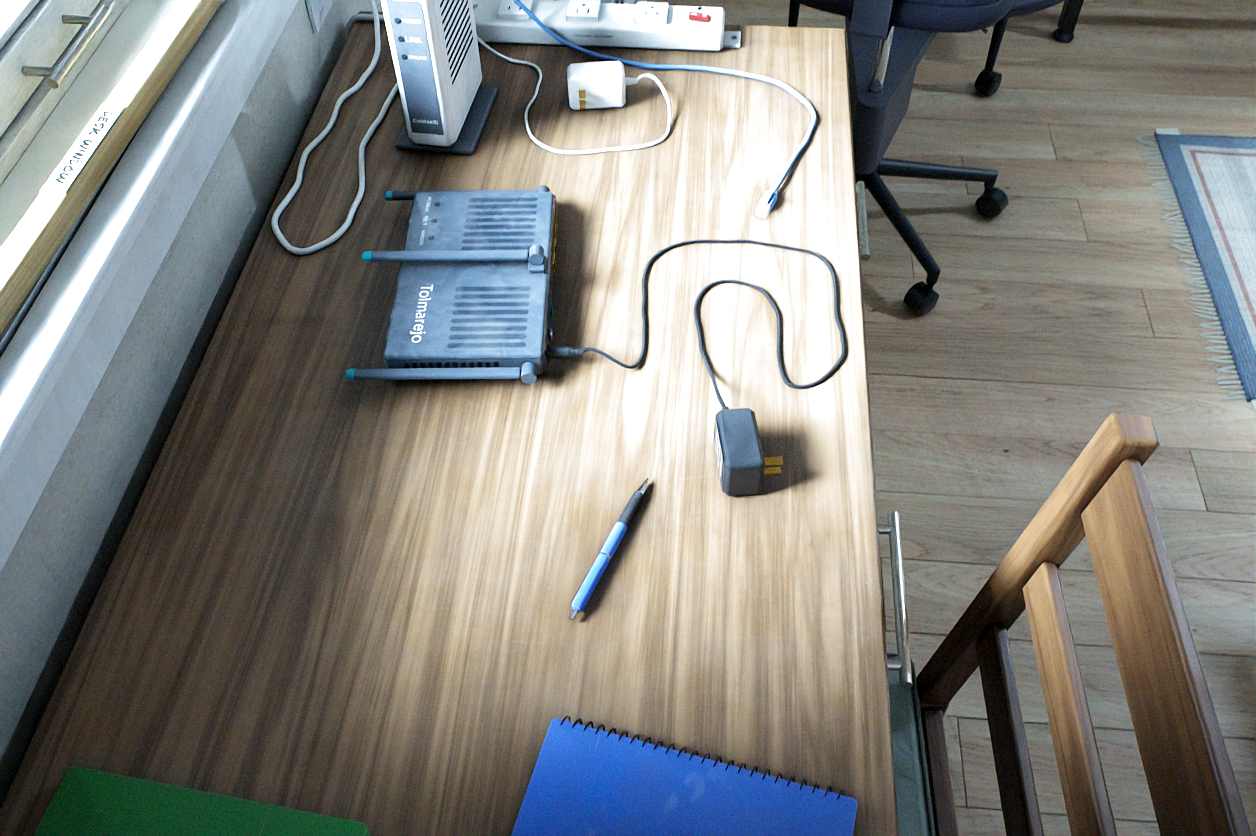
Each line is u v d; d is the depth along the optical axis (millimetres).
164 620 824
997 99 2489
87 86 932
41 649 811
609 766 738
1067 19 2591
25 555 785
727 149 1177
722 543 862
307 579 846
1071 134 2404
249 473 910
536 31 1289
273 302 1037
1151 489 1804
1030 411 1911
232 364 988
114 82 935
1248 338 2009
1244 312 2051
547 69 1275
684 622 819
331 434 936
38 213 789
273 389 968
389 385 970
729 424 881
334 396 962
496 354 949
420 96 1116
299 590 839
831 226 1097
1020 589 934
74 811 722
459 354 949
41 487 774
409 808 733
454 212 1065
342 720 773
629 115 1217
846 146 1178
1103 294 2091
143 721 774
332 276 1059
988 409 1915
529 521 877
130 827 715
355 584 842
